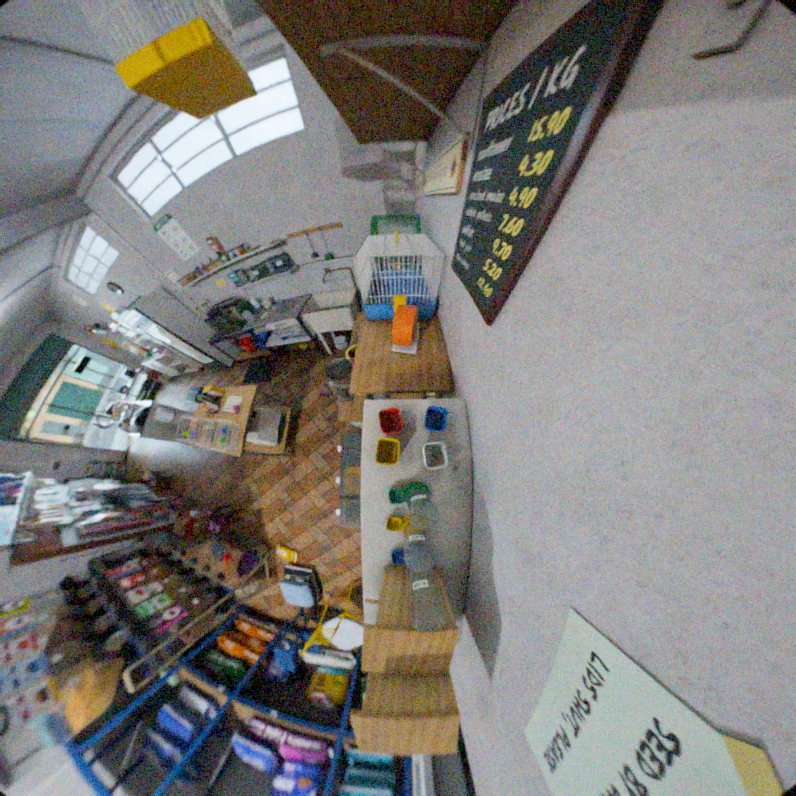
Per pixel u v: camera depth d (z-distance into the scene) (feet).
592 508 0.207
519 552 0.385
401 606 0.399
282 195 1.653
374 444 1.110
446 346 1.670
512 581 0.339
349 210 2.365
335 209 2.291
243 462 5.323
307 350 7.434
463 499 0.924
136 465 4.848
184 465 5.128
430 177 0.807
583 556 0.168
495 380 0.781
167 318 3.300
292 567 3.399
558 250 0.241
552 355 0.393
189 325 4.386
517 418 0.600
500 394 0.738
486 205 0.382
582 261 0.194
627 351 0.166
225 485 4.862
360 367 1.592
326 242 3.233
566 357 0.339
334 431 5.802
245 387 3.825
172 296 3.191
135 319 2.293
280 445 5.086
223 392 3.758
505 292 0.523
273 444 4.706
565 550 0.223
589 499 0.224
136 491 2.805
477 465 0.950
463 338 1.177
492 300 0.630
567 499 0.288
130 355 5.483
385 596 0.466
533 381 0.499
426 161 0.771
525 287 0.434
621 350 0.179
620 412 0.191
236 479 5.005
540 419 0.463
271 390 6.643
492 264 0.537
